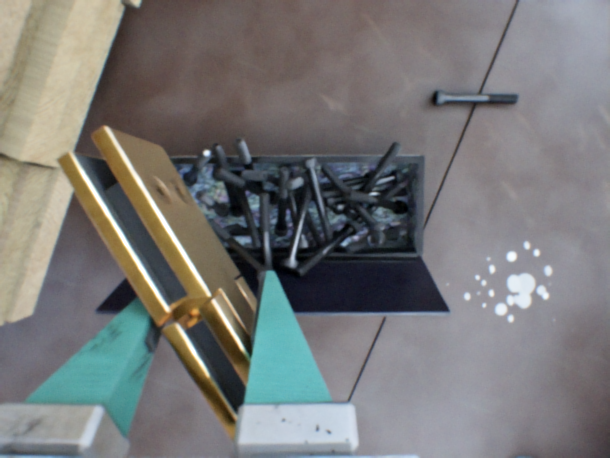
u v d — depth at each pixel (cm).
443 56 34.3
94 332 37.0
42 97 21.9
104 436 9.2
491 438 36.9
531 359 36.2
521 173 34.9
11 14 18.4
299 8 34.2
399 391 36.7
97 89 35.2
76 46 22.9
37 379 37.5
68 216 36.2
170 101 35.1
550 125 34.5
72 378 10.2
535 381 36.4
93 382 10.1
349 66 34.5
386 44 34.3
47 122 23.1
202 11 34.5
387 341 36.4
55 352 37.2
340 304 25.8
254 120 35.1
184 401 37.3
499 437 36.9
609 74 34.0
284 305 12.7
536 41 34.0
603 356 36.0
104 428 9.3
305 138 35.1
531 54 34.1
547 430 36.7
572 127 34.5
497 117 34.6
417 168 31.3
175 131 35.3
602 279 35.5
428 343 36.3
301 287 27.9
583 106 34.3
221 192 35.3
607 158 34.6
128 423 10.7
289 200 31.7
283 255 31.3
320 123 35.0
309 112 34.9
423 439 37.1
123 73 35.0
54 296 36.8
